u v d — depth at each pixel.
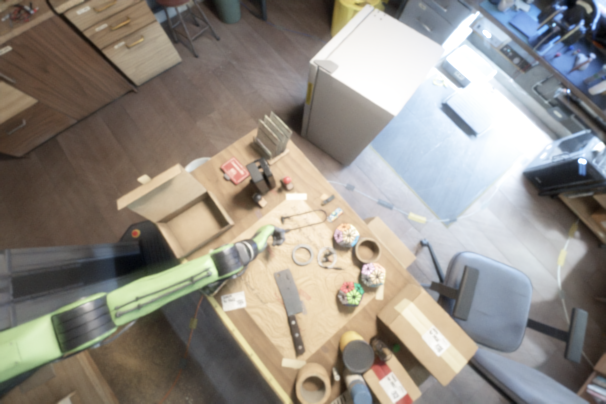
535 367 1.489
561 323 1.566
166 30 2.072
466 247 1.682
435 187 1.790
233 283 0.784
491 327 1.125
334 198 0.871
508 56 1.363
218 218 0.834
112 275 1.083
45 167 1.717
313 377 0.722
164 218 0.774
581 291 1.626
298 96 1.945
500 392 0.747
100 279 1.008
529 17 1.287
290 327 0.756
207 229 0.823
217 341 1.474
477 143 1.899
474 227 1.721
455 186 1.798
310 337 0.751
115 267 1.118
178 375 1.414
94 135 1.796
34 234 1.592
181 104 1.889
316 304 0.777
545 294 1.614
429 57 1.057
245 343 0.739
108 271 1.067
